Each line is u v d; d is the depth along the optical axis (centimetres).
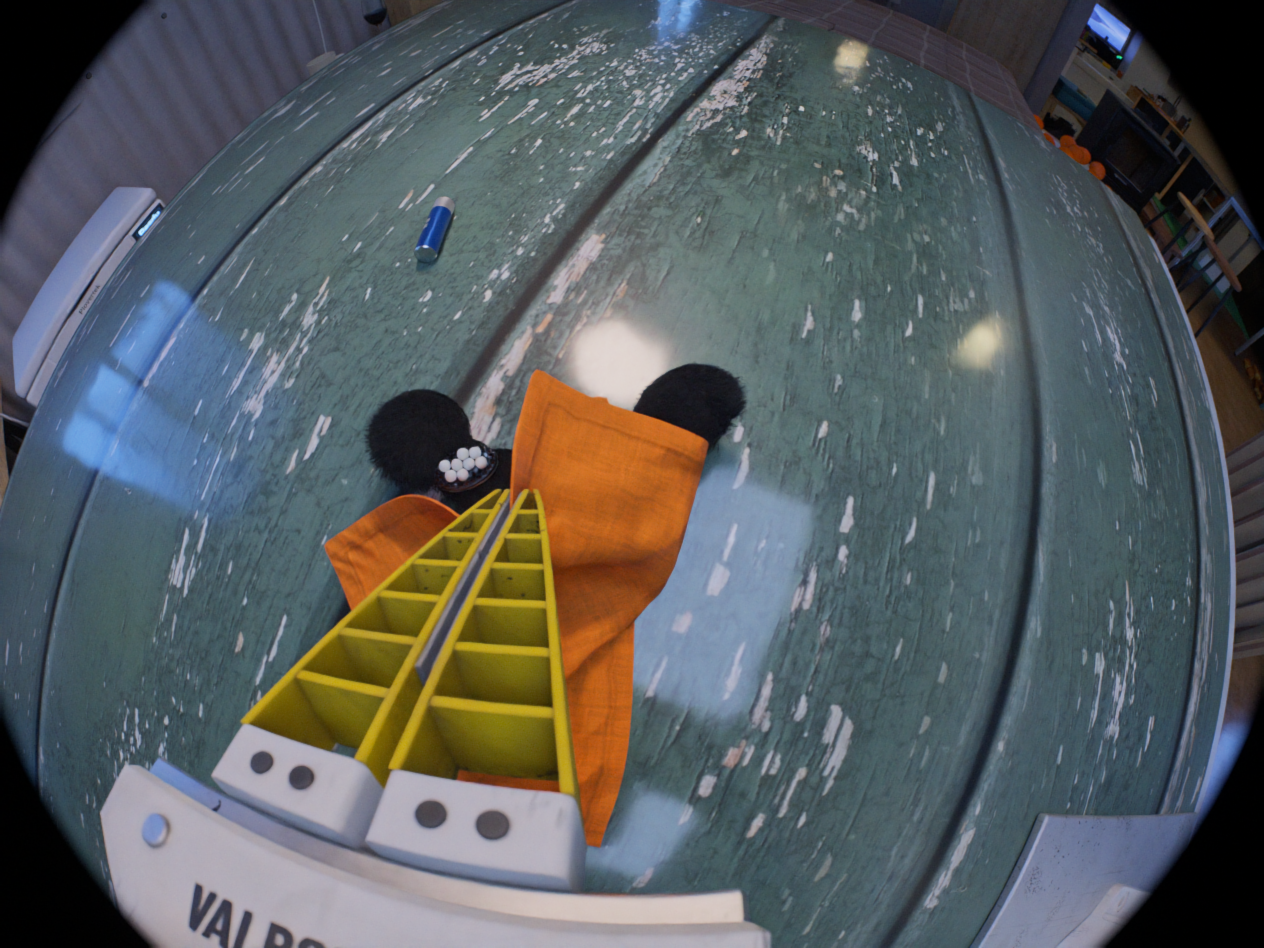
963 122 36.7
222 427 22.1
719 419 18.6
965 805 15.1
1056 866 11.8
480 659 7.8
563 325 23.9
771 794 16.2
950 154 32.8
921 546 19.8
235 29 50.8
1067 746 15.4
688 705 17.7
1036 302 25.9
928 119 35.5
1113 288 28.0
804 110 33.3
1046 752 15.5
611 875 14.9
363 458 21.3
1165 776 12.6
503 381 22.7
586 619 18.1
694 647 18.5
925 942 12.1
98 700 15.1
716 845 15.4
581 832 5.4
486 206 27.5
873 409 22.3
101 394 23.7
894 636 18.4
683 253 25.7
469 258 25.8
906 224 27.7
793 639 18.5
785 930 13.5
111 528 19.6
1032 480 20.9
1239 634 39.0
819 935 13.2
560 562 15.7
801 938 13.2
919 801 15.5
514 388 22.6
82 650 16.2
